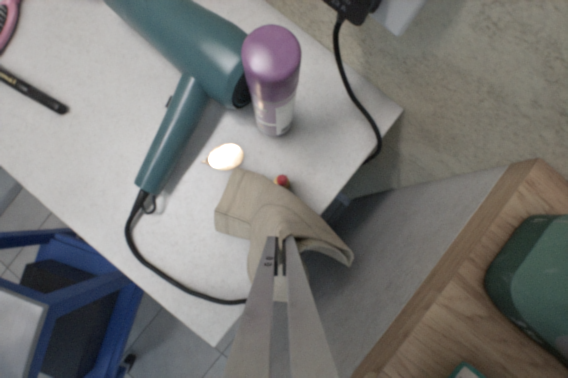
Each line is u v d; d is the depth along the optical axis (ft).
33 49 1.243
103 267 3.120
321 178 1.231
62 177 1.213
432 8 0.778
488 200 1.041
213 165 1.213
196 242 1.207
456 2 0.719
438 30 0.823
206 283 1.197
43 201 1.205
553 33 0.619
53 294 1.893
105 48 1.248
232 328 3.807
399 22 0.752
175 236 1.206
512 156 1.043
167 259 1.200
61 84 1.236
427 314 0.914
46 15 1.253
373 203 2.452
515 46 0.709
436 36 0.845
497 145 1.051
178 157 1.133
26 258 3.812
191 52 0.991
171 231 1.207
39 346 1.773
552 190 0.944
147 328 3.788
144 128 1.231
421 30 0.863
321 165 1.234
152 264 1.198
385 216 1.937
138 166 1.221
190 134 1.119
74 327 2.758
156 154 1.084
